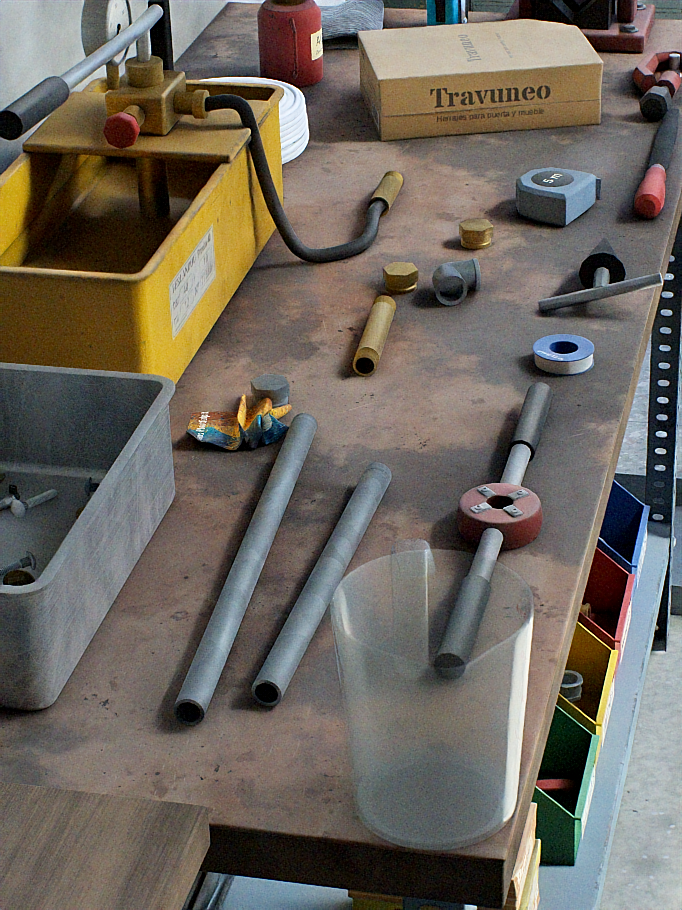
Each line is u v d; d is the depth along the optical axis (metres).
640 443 3.574
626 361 1.914
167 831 1.313
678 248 2.814
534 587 1.606
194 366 1.933
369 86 2.424
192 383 1.905
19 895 1.267
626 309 2.004
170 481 1.710
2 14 2.101
